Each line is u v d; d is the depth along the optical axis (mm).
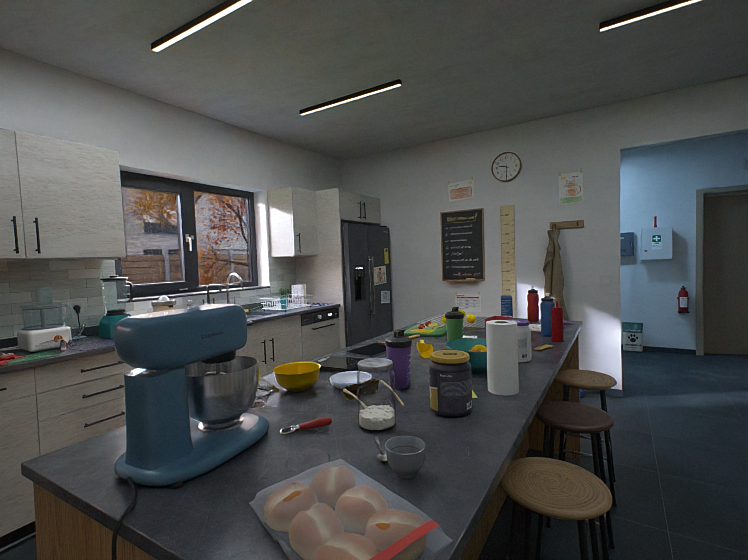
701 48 2763
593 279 3843
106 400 2359
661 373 4458
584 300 3894
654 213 5328
